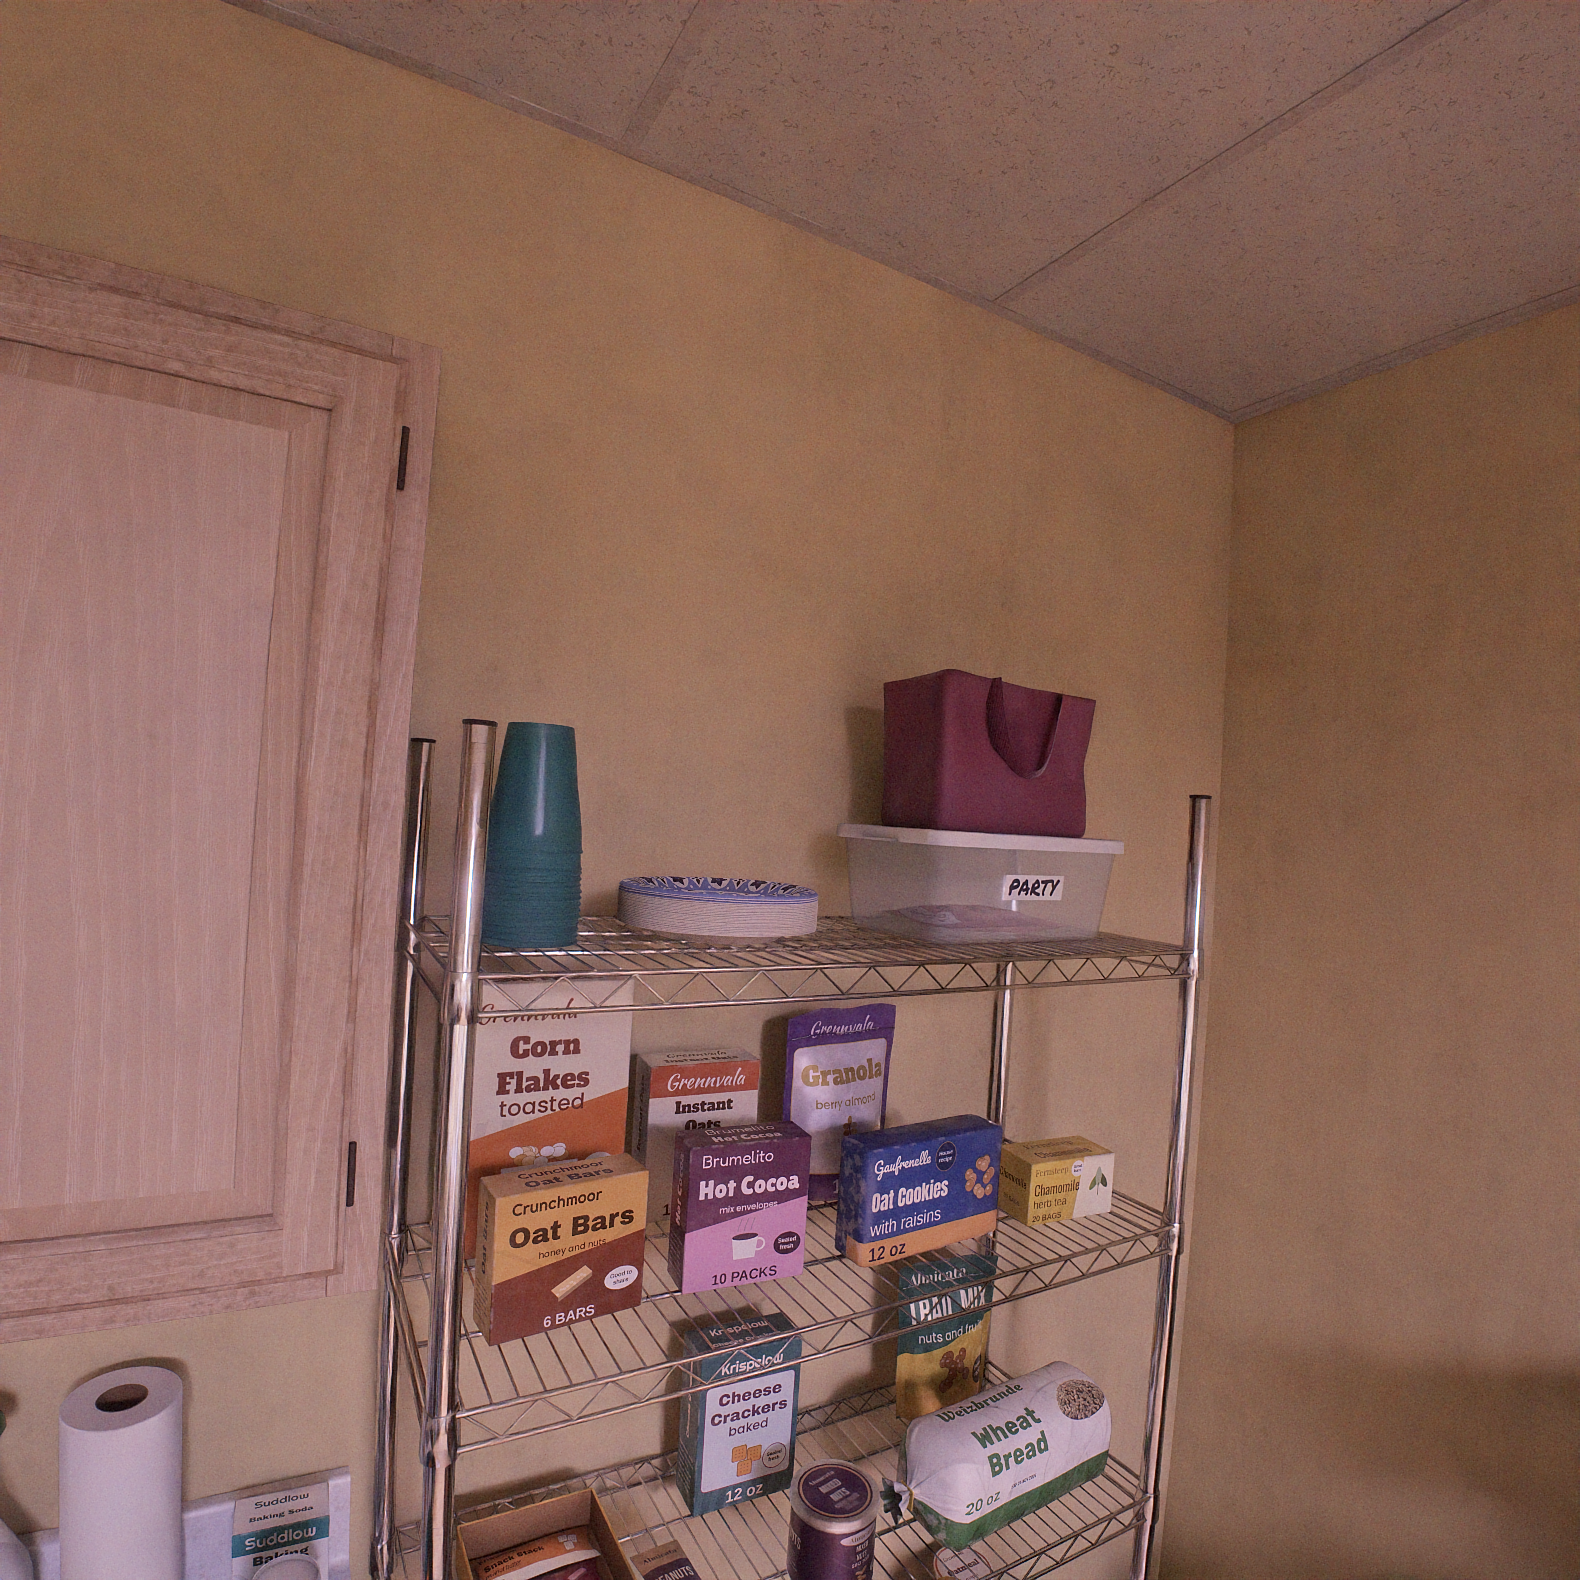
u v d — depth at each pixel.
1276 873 1.585
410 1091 0.964
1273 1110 1.555
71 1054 0.578
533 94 1.003
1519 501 1.278
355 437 0.660
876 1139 0.990
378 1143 0.693
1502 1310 1.221
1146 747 1.587
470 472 1.013
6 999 0.560
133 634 0.594
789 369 1.218
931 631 1.344
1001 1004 1.394
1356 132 0.964
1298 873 1.549
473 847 0.678
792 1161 0.924
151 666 0.599
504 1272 0.771
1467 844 1.317
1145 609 1.583
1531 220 1.069
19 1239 0.572
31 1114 0.566
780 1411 1.073
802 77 0.960
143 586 0.596
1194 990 1.109
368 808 0.673
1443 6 0.794
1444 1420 1.269
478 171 1.009
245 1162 0.634
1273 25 0.840
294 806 0.656
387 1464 0.947
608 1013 0.989
